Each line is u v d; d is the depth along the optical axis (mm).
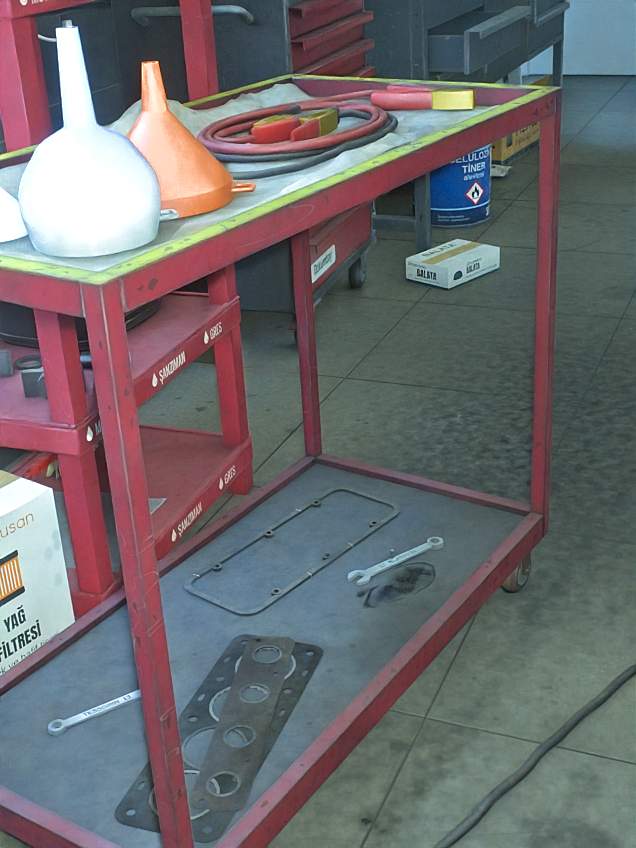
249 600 1856
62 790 1488
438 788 1643
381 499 2121
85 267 1143
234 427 2395
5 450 2634
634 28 6778
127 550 1117
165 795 1240
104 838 1408
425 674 1877
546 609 2022
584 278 3609
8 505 1741
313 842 1564
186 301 2317
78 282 1013
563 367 2983
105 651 1753
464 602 1803
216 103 1820
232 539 2031
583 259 3781
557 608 2023
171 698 1201
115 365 1034
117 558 2037
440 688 1843
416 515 2071
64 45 1135
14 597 1767
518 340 3169
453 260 3607
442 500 2115
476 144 1542
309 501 2129
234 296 2301
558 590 2072
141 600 1134
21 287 1057
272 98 1895
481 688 1837
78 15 2954
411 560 1937
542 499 2014
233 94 1853
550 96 1713
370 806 1618
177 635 1781
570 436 2624
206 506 2266
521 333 3215
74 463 1829
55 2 1632
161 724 1196
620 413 2718
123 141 1176
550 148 1764
